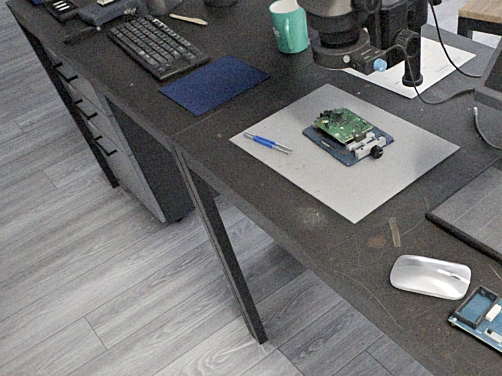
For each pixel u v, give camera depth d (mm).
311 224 842
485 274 738
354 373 1508
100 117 1685
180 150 1037
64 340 1702
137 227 2018
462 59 1112
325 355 1557
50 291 1850
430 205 840
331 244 809
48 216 2120
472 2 1278
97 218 2078
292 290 1732
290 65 1179
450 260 762
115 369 1608
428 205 840
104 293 1816
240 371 1554
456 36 1181
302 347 1584
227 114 1077
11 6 1599
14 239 2052
